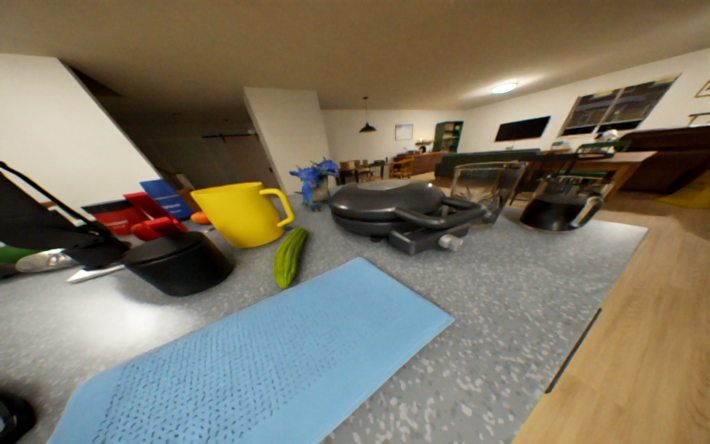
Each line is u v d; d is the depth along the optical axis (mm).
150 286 252
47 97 1514
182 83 2089
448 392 111
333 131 4211
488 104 5371
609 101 3748
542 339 133
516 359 123
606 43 2278
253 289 222
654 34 2182
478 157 3460
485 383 113
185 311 199
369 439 96
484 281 194
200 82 2113
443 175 4252
